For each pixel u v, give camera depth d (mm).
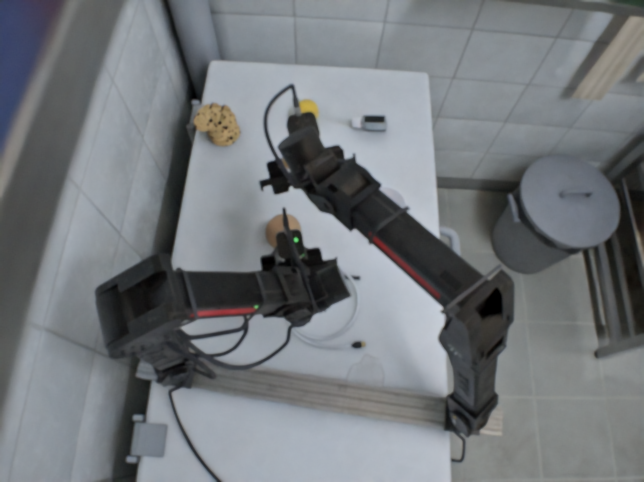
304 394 889
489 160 1869
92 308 868
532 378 1776
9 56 100
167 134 1253
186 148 1443
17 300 94
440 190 2092
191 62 1286
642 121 1581
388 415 882
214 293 579
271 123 1161
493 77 1437
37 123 98
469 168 1932
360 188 619
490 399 747
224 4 1226
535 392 1753
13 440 626
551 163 1658
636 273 1747
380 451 871
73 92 112
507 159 1856
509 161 1868
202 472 844
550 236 1553
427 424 874
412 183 1107
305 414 893
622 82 1413
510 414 1718
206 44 1235
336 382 900
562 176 1625
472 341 534
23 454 650
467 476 1627
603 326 1867
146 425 865
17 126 93
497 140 1742
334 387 896
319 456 864
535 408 1731
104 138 881
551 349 1822
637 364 1807
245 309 636
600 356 1769
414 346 954
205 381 891
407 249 565
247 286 632
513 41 1297
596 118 1585
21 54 100
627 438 1691
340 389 895
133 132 1021
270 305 663
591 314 1886
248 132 1148
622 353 1675
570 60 1347
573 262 1977
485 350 568
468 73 1428
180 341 742
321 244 1036
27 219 97
